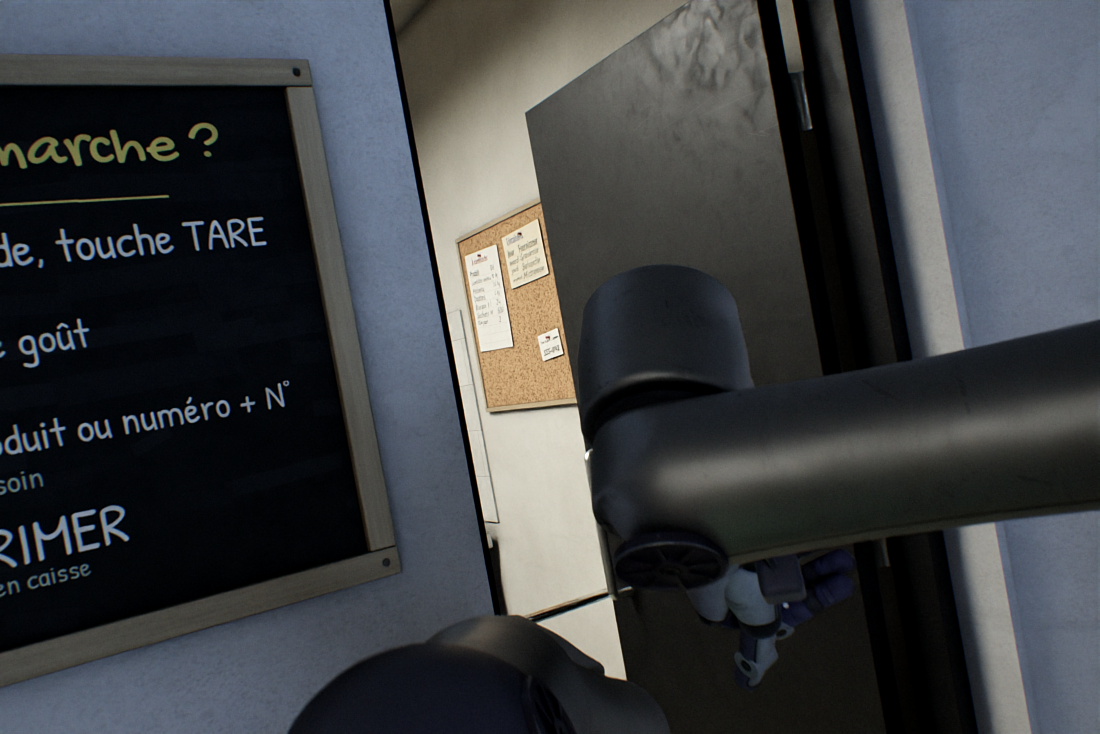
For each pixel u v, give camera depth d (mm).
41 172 717
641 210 1693
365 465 820
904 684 1651
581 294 1906
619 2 2025
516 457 2778
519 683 271
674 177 1601
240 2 815
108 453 725
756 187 1440
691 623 1765
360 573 809
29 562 692
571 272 1925
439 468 875
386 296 862
